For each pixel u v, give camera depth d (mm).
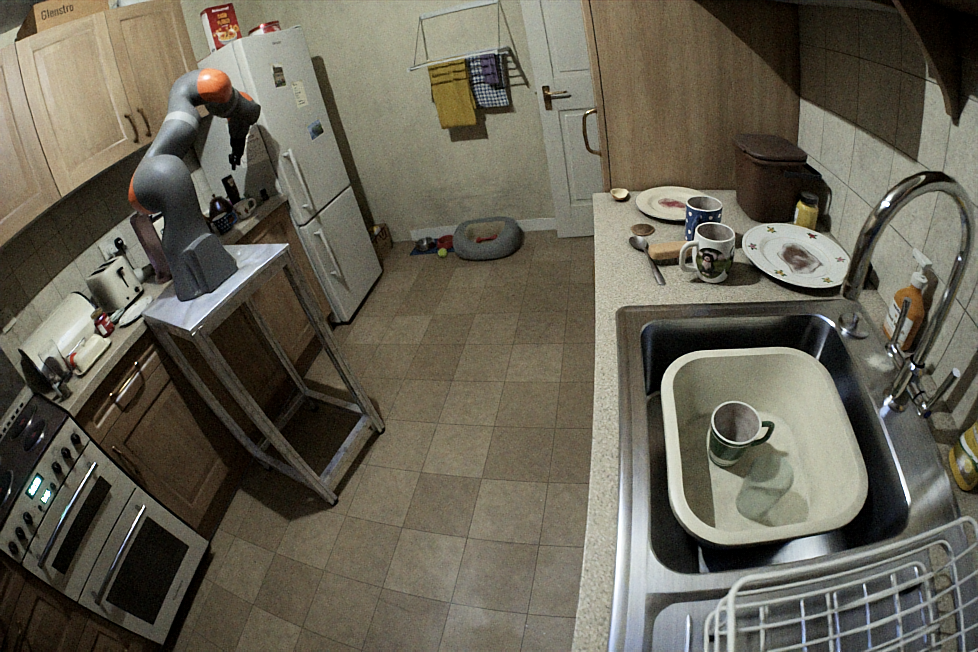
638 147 1028
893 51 383
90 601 644
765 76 809
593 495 460
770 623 275
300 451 1731
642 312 701
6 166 640
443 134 2649
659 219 956
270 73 1659
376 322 2437
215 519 1419
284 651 974
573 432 1587
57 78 762
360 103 2584
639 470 470
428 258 2942
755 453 600
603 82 938
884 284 572
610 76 924
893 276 539
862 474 387
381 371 2082
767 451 595
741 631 268
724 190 1034
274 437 1203
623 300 740
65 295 1144
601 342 667
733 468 592
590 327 2055
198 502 1295
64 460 740
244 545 1341
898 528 293
